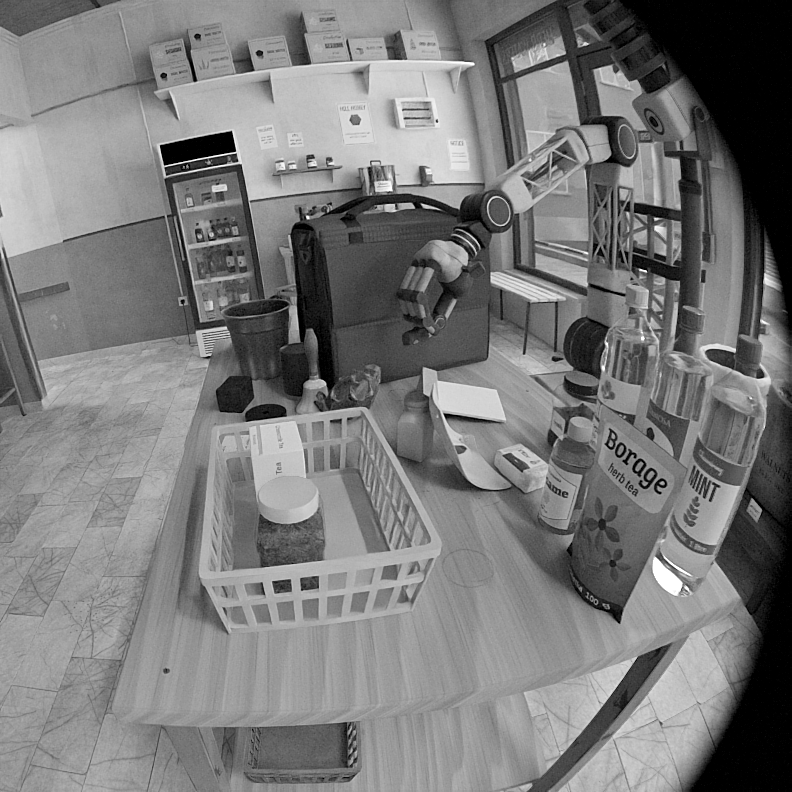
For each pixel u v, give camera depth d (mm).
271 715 366
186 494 714
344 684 372
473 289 832
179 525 648
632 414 385
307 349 822
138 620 503
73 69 3345
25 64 3348
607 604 319
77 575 1797
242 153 3547
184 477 760
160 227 3978
